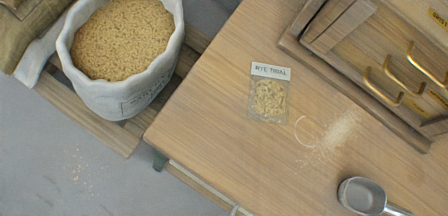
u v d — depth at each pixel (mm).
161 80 1142
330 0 512
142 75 946
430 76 413
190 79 579
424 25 394
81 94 1081
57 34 1287
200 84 579
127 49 1046
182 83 576
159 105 1406
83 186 1360
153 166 1303
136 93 1054
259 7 633
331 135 586
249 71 597
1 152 1349
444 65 419
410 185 581
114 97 989
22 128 1386
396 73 496
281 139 572
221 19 1631
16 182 1327
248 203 538
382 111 591
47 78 1356
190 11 1621
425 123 531
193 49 1469
